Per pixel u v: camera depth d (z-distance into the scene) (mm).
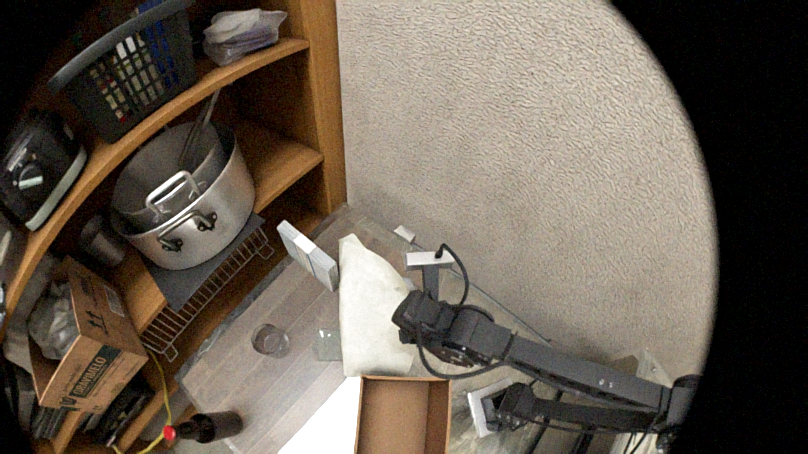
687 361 261
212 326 938
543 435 515
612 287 449
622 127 237
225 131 635
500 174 531
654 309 349
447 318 384
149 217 470
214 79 384
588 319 577
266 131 879
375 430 588
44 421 295
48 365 325
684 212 193
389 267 663
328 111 678
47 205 235
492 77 371
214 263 626
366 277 702
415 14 354
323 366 673
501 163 508
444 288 765
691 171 143
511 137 442
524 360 275
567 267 544
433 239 905
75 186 282
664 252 274
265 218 1162
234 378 656
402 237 950
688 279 227
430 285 456
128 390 675
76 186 281
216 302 984
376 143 743
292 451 568
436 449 468
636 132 217
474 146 528
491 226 667
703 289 187
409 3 338
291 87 632
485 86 397
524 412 406
